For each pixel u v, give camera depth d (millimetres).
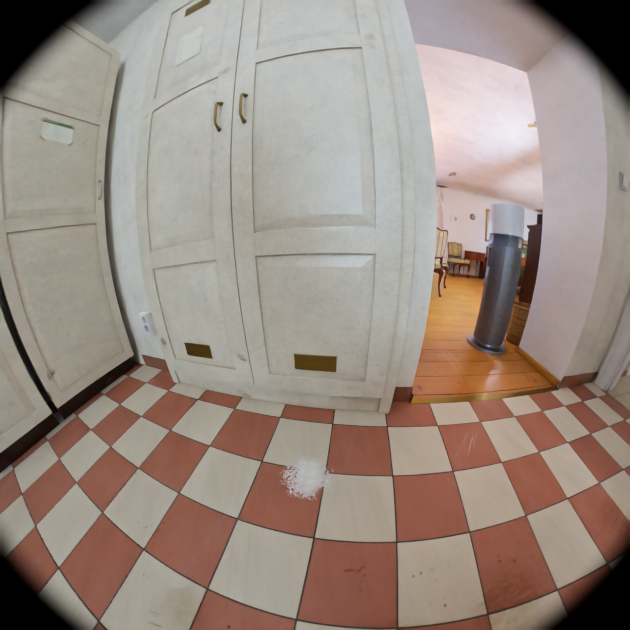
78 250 547
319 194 475
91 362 658
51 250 408
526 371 799
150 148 466
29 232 290
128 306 889
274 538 318
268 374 715
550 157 456
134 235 720
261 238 543
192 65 311
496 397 684
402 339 600
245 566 241
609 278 343
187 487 417
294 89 354
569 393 534
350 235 501
